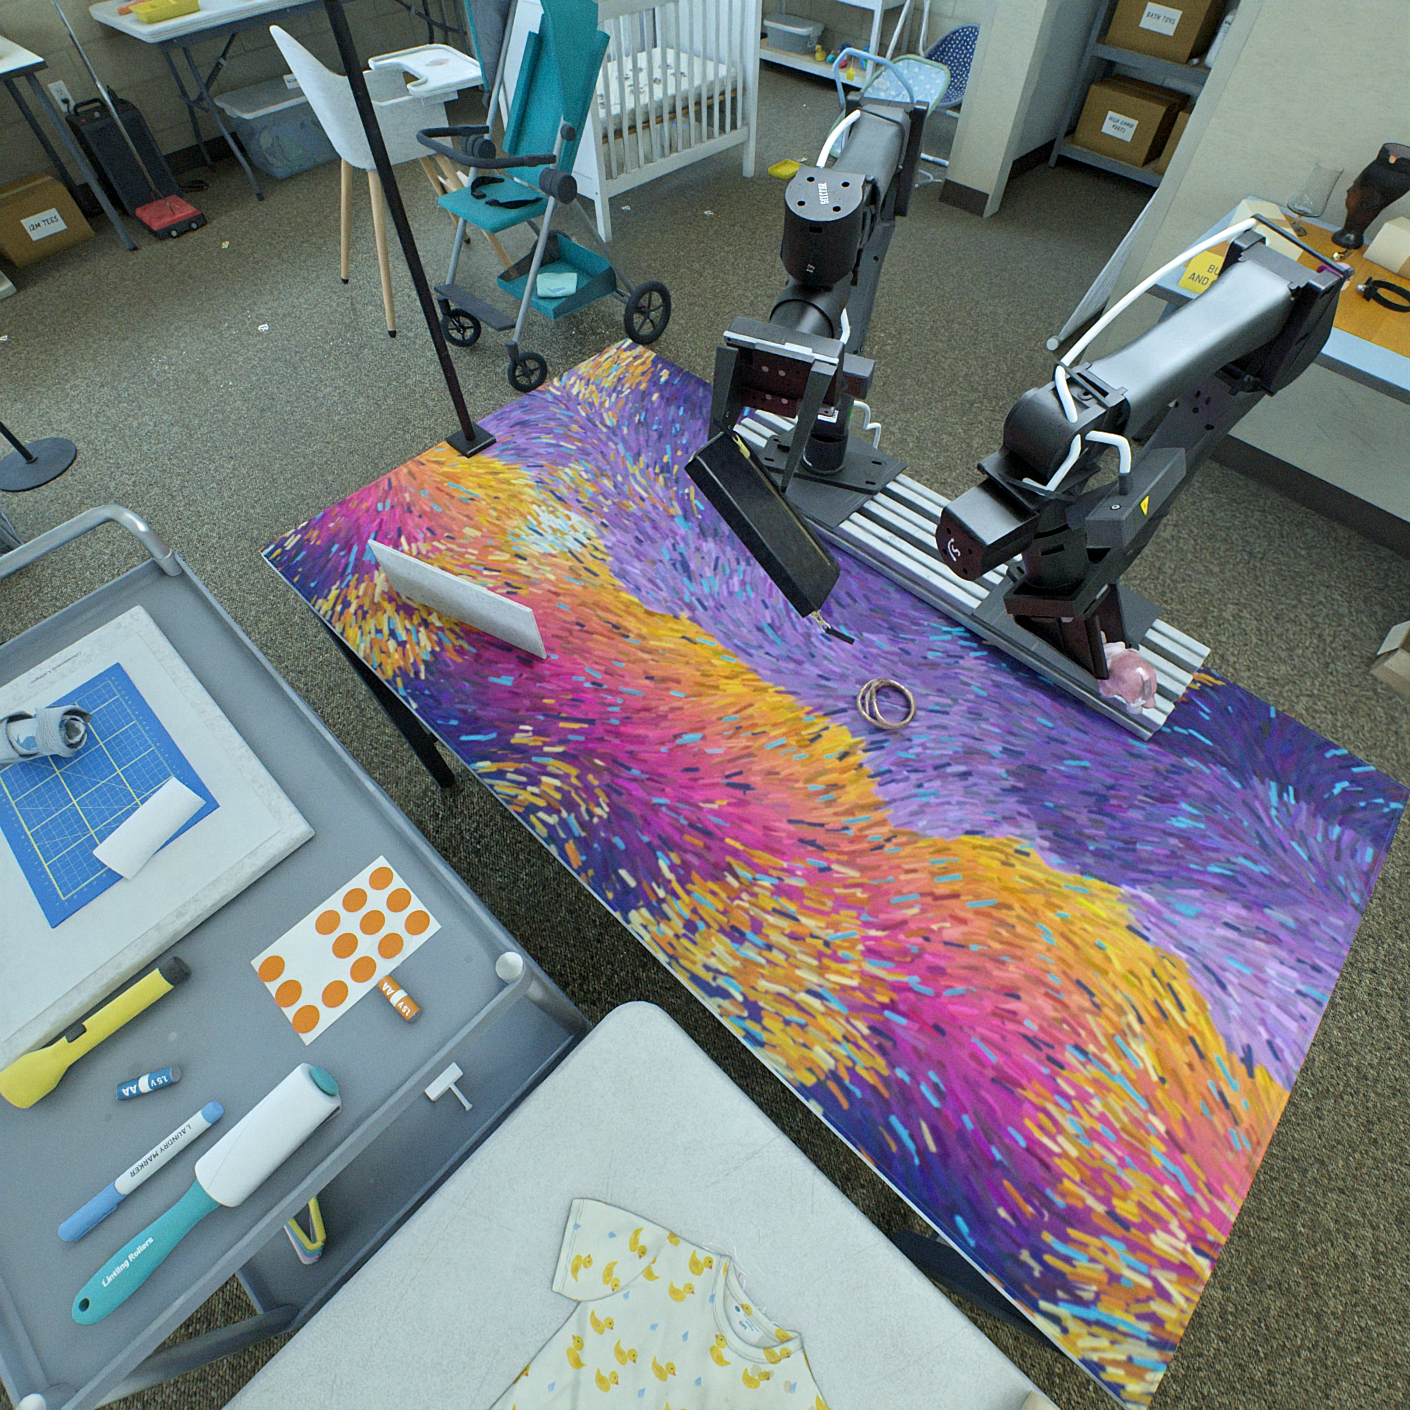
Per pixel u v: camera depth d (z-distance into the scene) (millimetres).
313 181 3555
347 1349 589
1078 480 581
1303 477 2202
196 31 2833
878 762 854
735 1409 568
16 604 2005
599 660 934
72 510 2219
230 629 877
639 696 904
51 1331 507
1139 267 2165
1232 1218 605
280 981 652
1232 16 2864
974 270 3044
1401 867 1588
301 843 718
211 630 877
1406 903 1542
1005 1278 585
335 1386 575
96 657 830
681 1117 690
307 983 651
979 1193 619
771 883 773
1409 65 1508
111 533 2161
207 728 776
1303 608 2012
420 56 2498
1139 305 2234
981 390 2562
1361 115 1617
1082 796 830
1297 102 1683
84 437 2422
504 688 910
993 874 779
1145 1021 696
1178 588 2049
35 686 807
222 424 2452
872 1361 588
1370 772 847
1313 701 1837
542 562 1028
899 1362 588
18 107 3050
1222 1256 1200
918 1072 673
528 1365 584
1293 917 751
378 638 953
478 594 881
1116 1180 623
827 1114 654
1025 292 2948
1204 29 2989
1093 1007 704
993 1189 620
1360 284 1557
